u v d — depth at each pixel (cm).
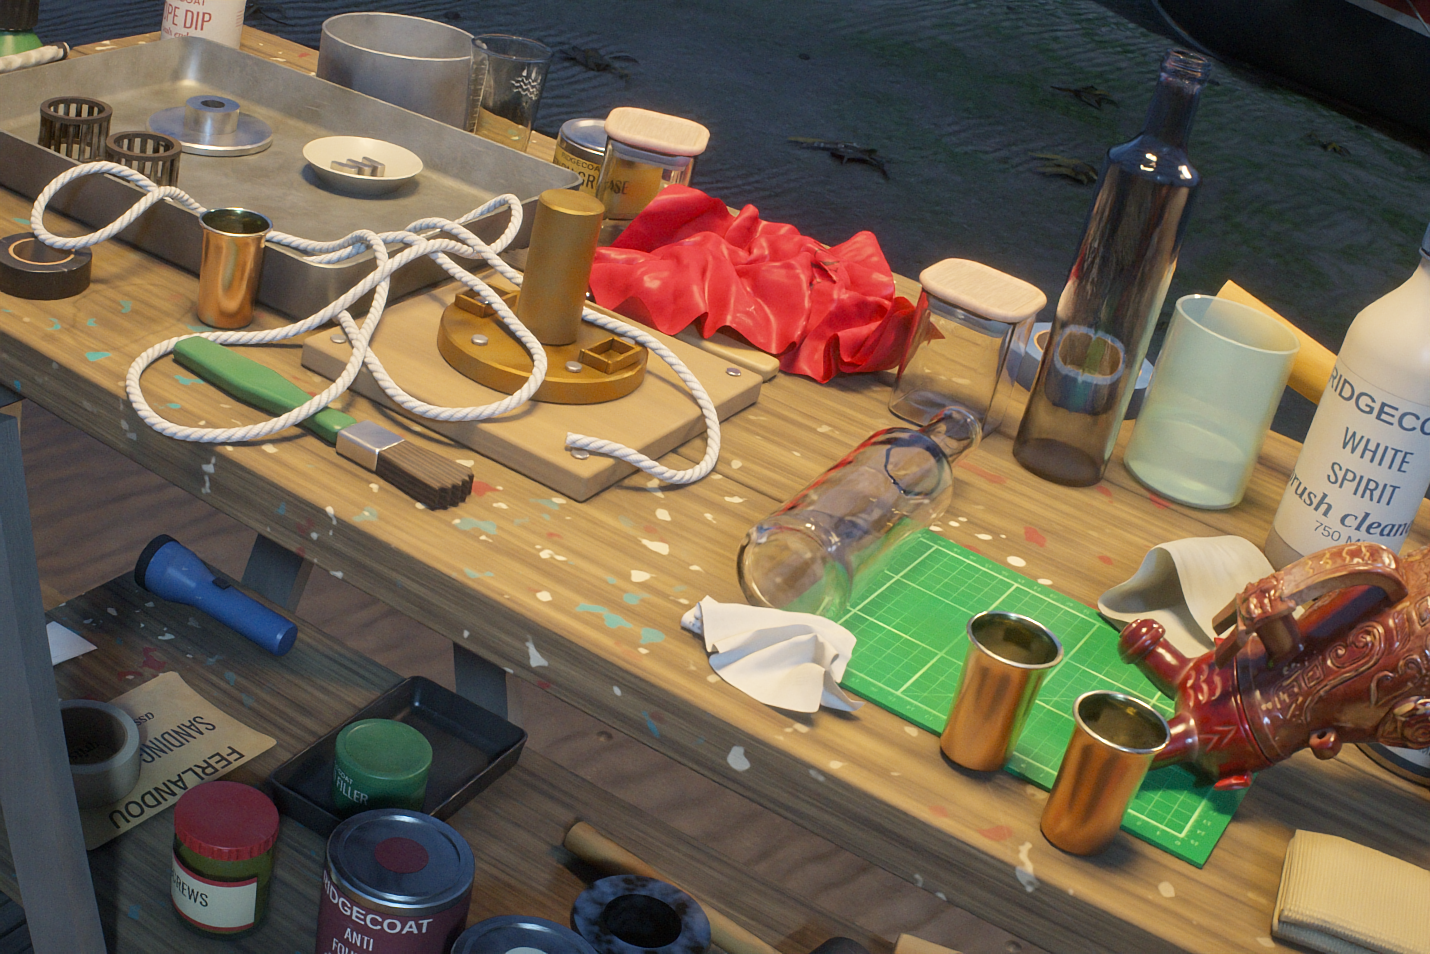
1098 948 73.1
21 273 99.1
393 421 96.6
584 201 99.7
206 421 91.9
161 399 92.9
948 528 100.0
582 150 130.6
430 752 147.1
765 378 111.9
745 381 107.3
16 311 98.2
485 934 120.3
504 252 120.4
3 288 99.9
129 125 128.6
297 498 88.0
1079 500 107.2
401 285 110.1
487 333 101.3
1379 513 98.7
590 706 82.6
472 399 97.1
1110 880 73.9
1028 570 97.6
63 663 154.6
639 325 111.3
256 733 152.0
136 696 152.2
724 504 96.6
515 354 99.6
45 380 95.5
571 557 88.1
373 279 102.4
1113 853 75.7
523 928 121.7
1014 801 77.8
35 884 118.1
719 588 88.6
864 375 117.4
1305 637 78.3
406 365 99.0
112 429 93.7
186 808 127.3
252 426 90.5
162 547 165.3
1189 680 81.6
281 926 132.5
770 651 82.1
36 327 97.0
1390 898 72.8
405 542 85.8
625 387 101.1
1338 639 76.4
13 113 123.6
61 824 114.8
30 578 109.1
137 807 139.3
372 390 97.8
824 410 110.5
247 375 94.9
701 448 102.0
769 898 149.2
